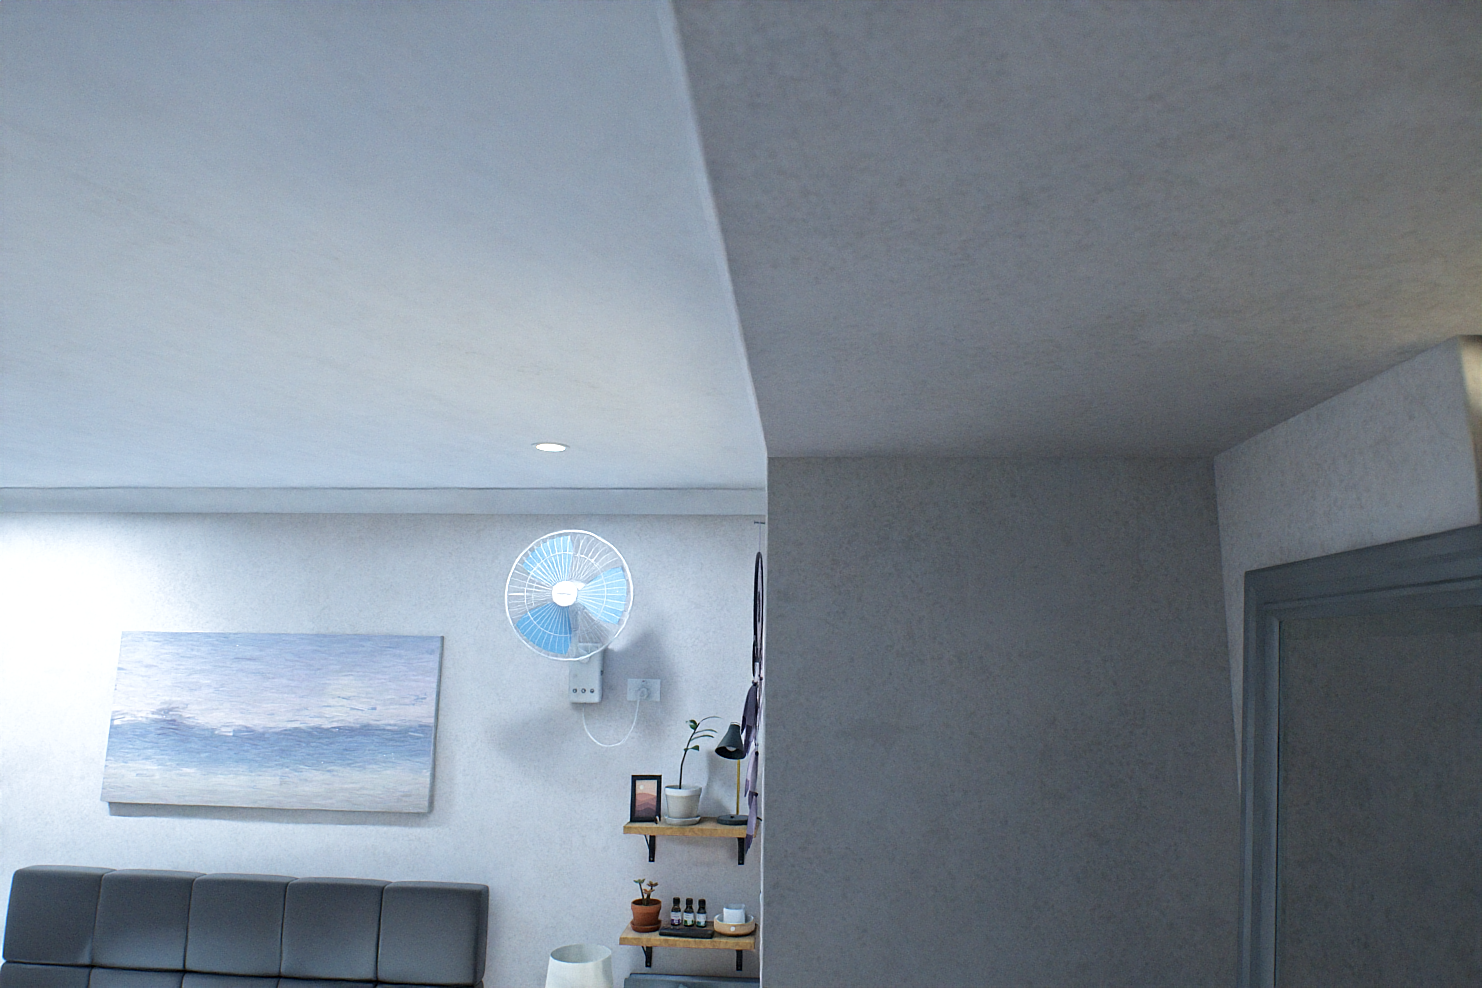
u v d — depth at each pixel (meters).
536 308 1.487
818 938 1.128
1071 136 0.473
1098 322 0.733
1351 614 0.853
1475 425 0.730
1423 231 0.568
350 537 3.194
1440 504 0.764
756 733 1.407
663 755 2.987
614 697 3.032
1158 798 1.132
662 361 1.748
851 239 0.595
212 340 1.657
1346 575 0.852
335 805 2.992
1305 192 0.524
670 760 2.982
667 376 1.841
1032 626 1.181
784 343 0.794
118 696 3.108
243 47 0.845
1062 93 0.437
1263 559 1.070
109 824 3.062
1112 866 1.121
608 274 1.350
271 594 3.175
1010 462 1.223
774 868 1.147
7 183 1.096
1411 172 0.499
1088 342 0.780
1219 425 1.046
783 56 0.413
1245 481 1.116
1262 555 1.073
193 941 2.860
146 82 0.898
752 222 0.573
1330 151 0.481
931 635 1.188
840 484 1.232
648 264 1.314
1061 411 0.997
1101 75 0.422
